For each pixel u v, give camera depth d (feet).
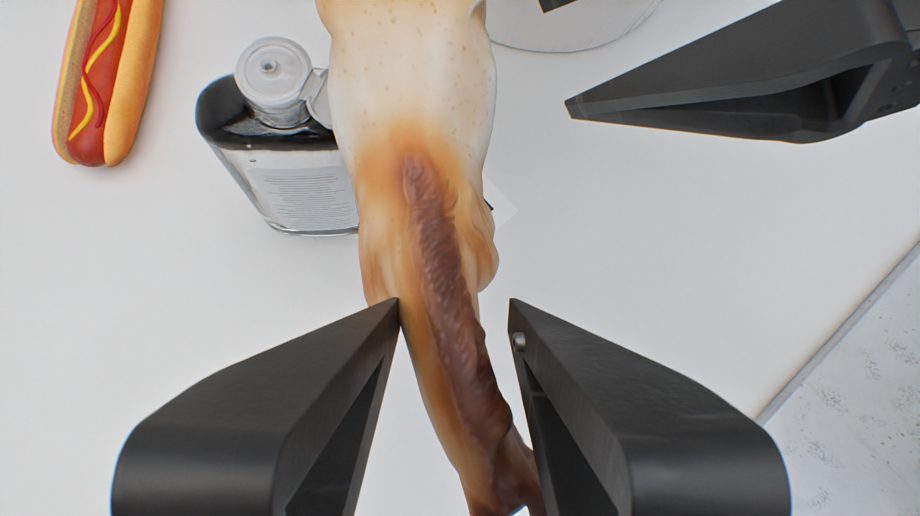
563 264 1.229
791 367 1.226
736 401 1.197
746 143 1.342
